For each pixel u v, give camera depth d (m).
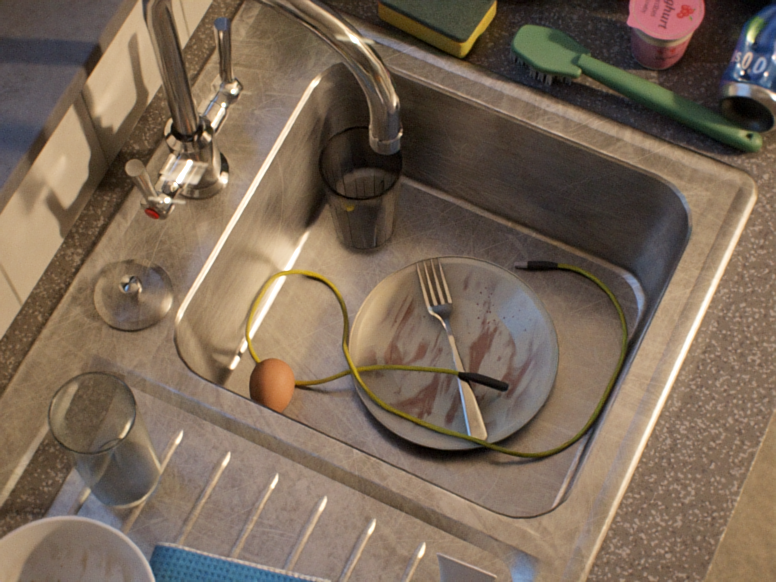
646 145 1.486
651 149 1.485
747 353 1.406
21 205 1.356
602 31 1.540
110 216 1.474
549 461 1.549
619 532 1.345
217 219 1.468
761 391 1.392
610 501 1.351
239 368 1.595
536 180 1.569
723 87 1.462
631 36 1.508
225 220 1.467
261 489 1.371
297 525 1.358
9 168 1.277
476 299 1.611
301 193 1.602
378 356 1.585
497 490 1.538
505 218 1.650
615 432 1.377
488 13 1.525
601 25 1.543
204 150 1.415
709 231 1.451
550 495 1.535
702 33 1.536
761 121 1.475
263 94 1.519
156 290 1.433
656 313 1.420
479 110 1.515
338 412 1.574
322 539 1.352
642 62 1.516
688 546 1.339
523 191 1.595
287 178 1.551
